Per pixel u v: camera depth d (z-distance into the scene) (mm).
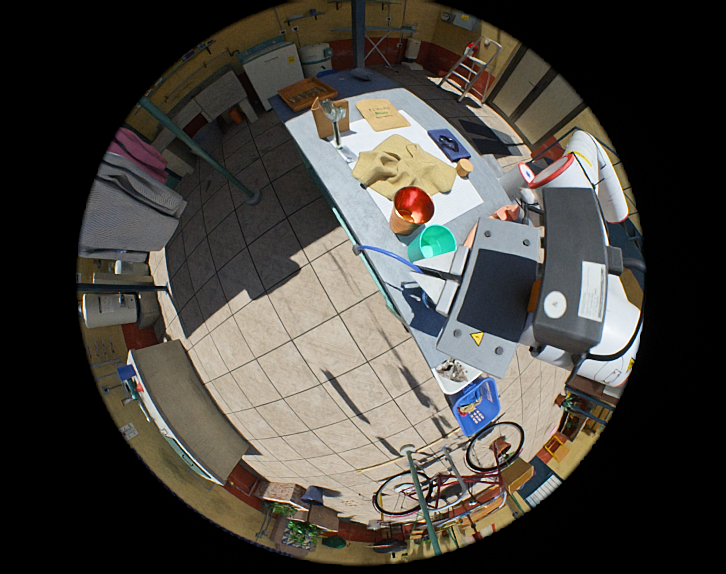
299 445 1128
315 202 1204
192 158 1157
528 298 89
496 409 908
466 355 108
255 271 1186
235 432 1100
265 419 1138
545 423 1095
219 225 1202
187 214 1208
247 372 1156
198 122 902
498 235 118
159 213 314
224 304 1176
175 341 1081
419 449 1114
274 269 1187
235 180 885
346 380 1159
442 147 384
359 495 1050
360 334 1173
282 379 1158
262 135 1237
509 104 950
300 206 1204
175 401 677
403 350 1168
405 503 1058
